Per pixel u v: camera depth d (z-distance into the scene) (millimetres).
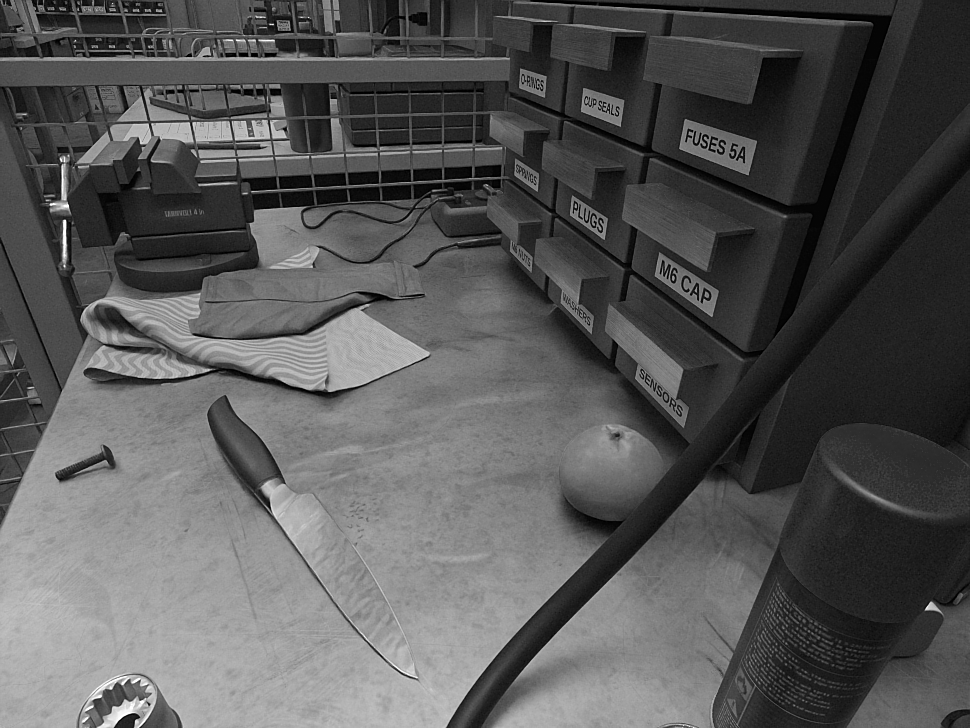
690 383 383
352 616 291
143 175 553
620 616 299
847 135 298
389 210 838
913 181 173
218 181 596
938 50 251
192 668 270
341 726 251
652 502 240
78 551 324
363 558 325
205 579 311
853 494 168
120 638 282
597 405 452
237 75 785
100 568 315
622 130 416
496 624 293
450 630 290
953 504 162
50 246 816
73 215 565
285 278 604
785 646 203
